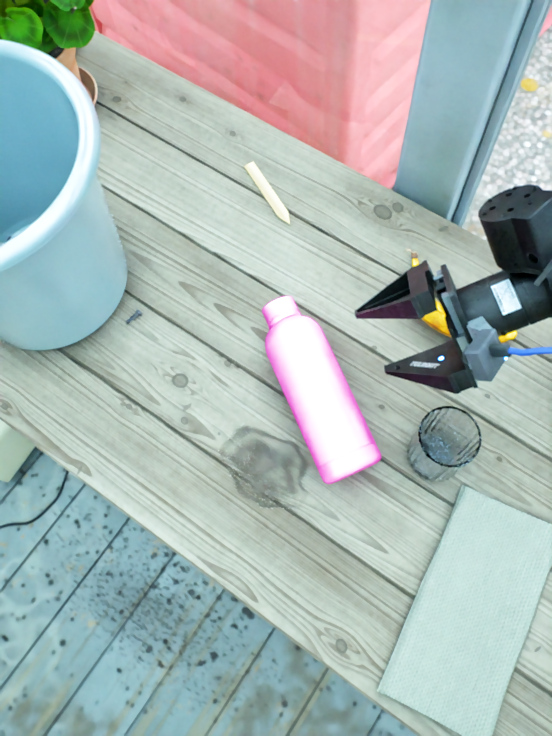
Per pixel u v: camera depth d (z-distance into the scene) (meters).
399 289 0.674
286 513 0.733
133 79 0.978
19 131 0.746
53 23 0.801
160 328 0.823
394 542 0.718
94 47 1.005
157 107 0.957
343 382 0.717
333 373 0.712
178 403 0.785
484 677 0.659
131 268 0.857
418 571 0.706
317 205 0.885
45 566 1.507
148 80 0.977
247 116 0.946
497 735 0.646
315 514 0.732
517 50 0.662
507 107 0.744
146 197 0.898
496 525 0.712
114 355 0.811
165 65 1.750
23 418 0.784
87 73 0.958
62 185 0.825
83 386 0.797
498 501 0.726
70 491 1.571
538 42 2.053
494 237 0.583
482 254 0.849
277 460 0.755
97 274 0.728
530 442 0.755
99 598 1.478
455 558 0.700
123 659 1.429
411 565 0.708
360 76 1.258
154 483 0.750
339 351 0.804
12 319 0.694
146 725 1.380
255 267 0.852
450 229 0.865
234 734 1.369
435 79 0.718
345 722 1.371
